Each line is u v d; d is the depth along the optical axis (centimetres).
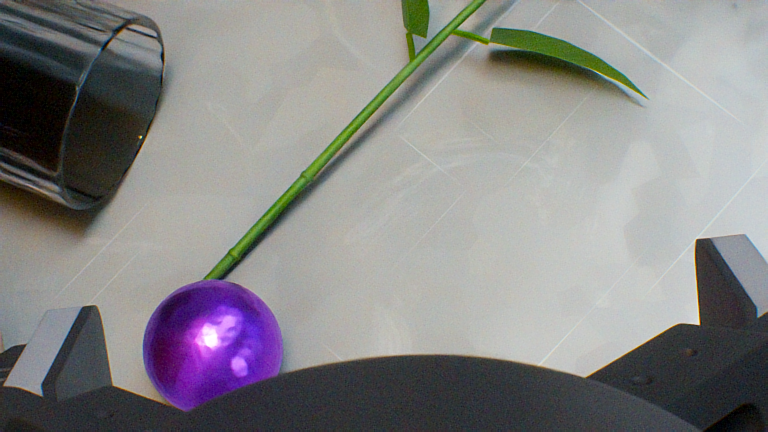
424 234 59.0
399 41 61.4
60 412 19.5
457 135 60.0
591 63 58.5
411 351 57.8
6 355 25.1
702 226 58.0
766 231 57.7
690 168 58.7
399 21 61.6
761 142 58.7
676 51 60.1
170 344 54.5
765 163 58.5
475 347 57.6
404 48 61.2
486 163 59.6
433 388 13.0
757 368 19.0
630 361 19.0
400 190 59.6
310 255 59.2
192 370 54.3
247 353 54.6
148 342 55.3
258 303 55.7
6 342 59.5
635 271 57.8
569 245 58.3
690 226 58.1
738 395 18.8
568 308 57.7
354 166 60.1
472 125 60.1
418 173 59.7
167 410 19.2
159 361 54.8
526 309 57.8
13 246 60.5
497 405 12.7
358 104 60.8
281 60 61.6
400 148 60.1
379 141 60.3
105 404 19.6
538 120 59.9
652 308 57.4
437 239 58.9
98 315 25.9
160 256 59.8
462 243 58.8
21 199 61.1
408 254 58.9
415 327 58.1
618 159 59.1
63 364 23.1
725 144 58.8
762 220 57.9
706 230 58.0
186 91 61.7
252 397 13.4
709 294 24.9
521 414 12.6
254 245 59.6
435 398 12.8
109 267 59.9
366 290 58.6
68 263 60.1
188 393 54.7
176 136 61.2
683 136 59.1
